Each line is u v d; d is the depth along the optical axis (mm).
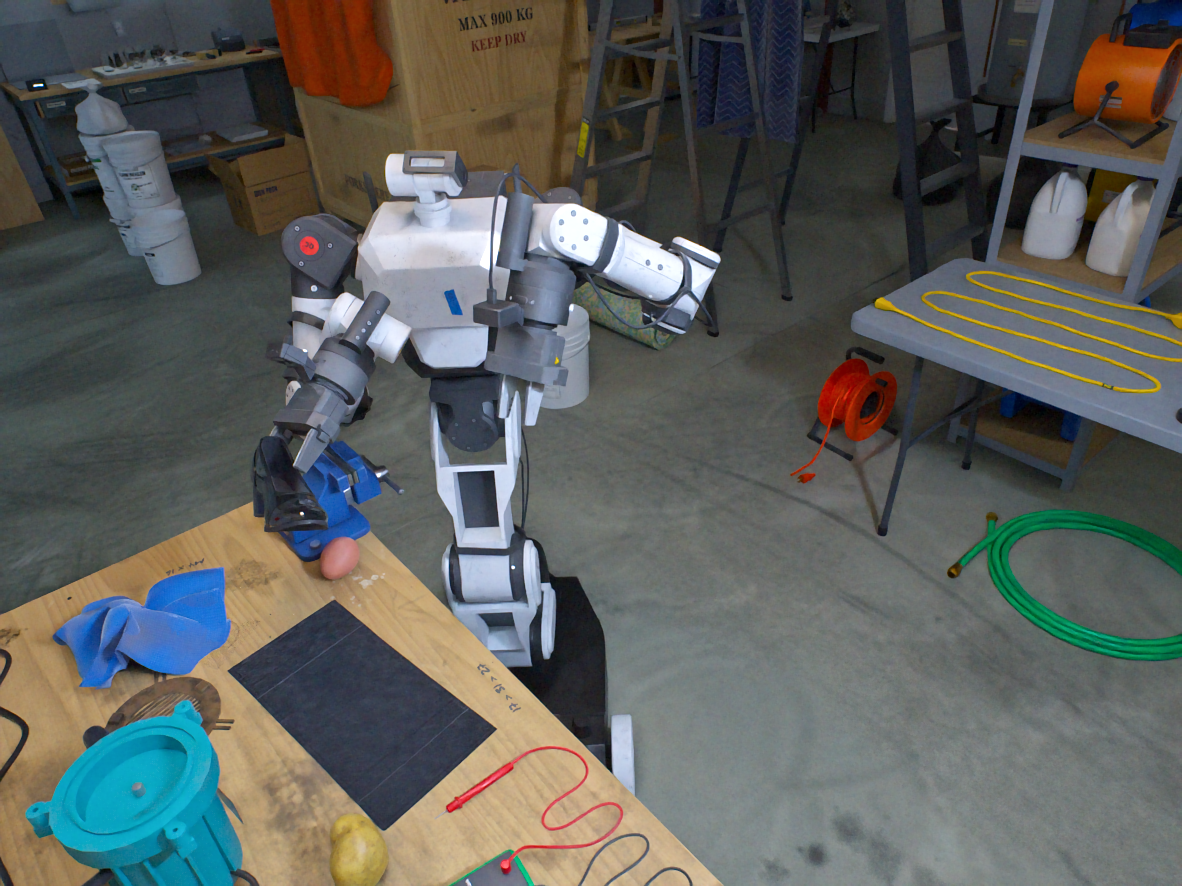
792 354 3757
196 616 1292
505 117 4599
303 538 1432
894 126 6860
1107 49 2340
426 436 3361
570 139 4946
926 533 2715
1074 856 1819
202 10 6604
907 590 2508
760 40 3771
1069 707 2135
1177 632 2318
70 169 5966
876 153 6257
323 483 1423
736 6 3770
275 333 4236
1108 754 2019
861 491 2914
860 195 5491
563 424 3379
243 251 5255
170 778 887
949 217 5069
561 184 5035
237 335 4241
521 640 1888
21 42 5857
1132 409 1937
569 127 4907
